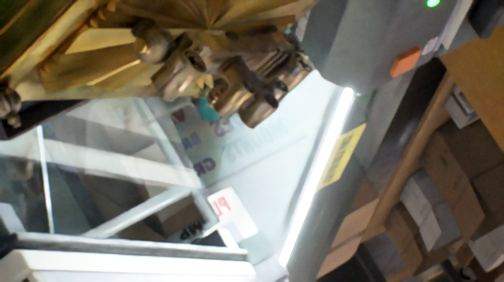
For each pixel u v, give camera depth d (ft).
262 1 1.089
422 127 13.919
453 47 2.165
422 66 14.549
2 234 2.389
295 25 2.125
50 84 1.019
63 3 0.953
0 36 0.984
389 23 1.904
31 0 0.965
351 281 23.585
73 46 0.989
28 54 0.975
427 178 15.507
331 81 2.125
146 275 2.772
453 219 15.360
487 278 22.801
